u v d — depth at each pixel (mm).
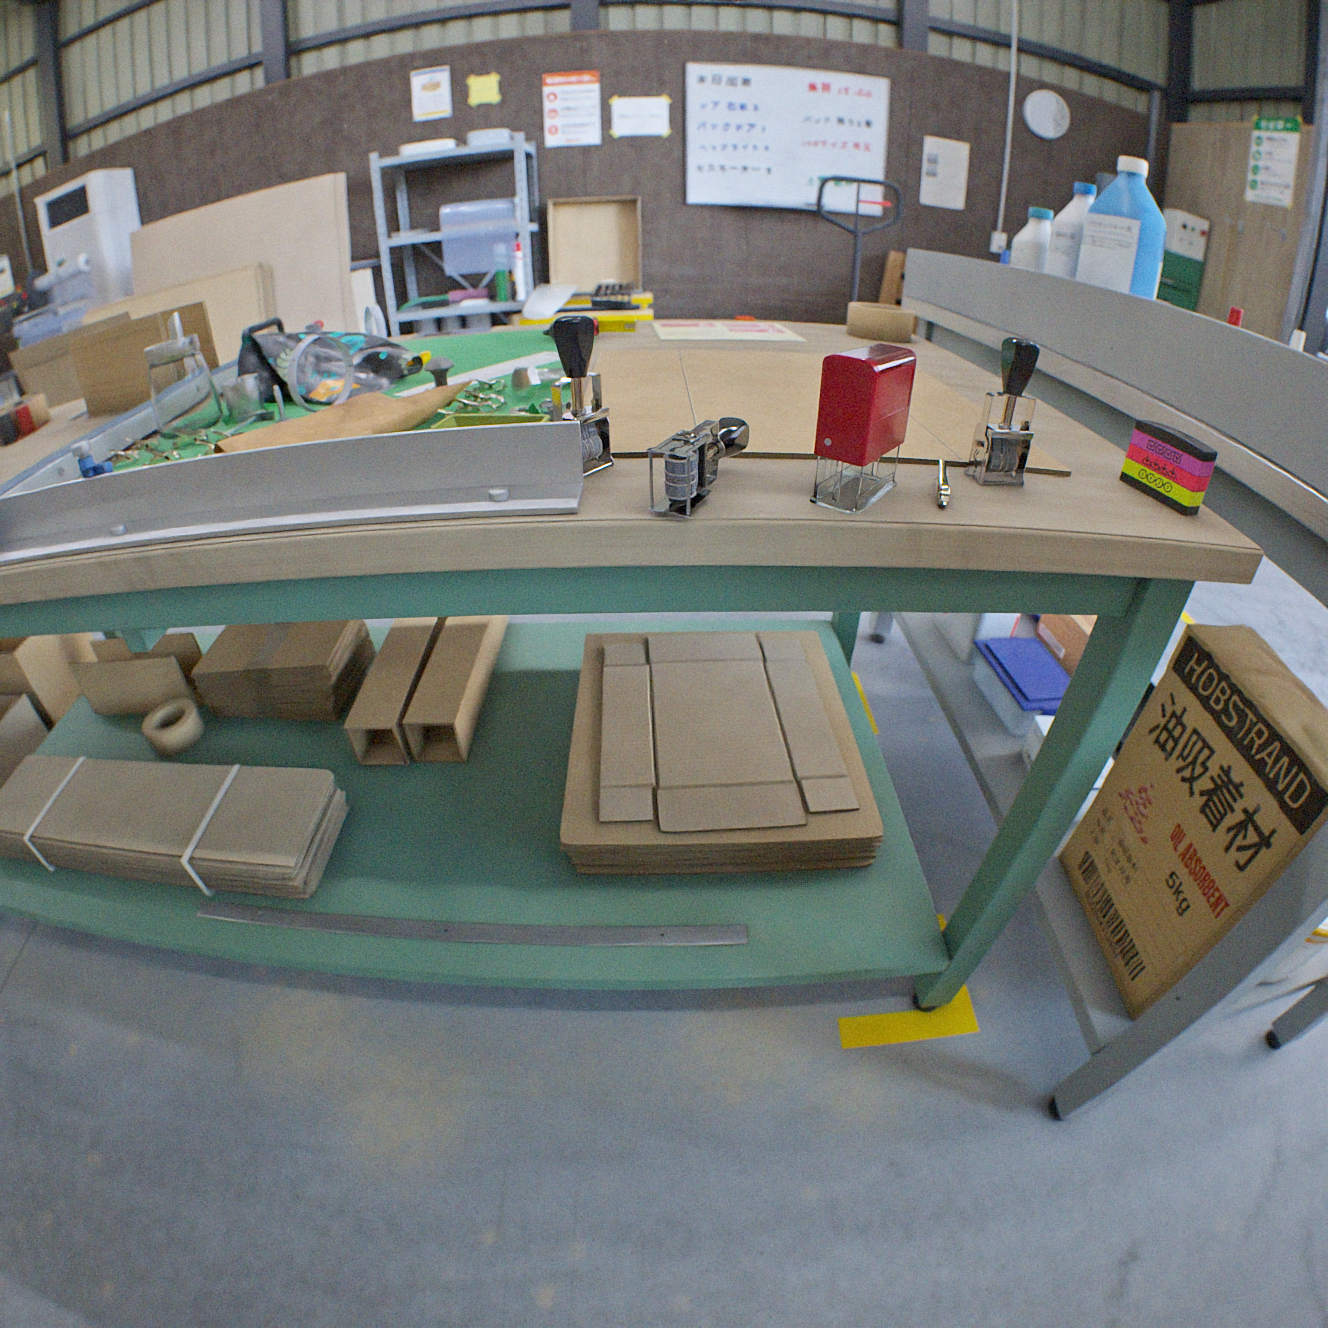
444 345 925
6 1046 735
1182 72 2301
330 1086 800
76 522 410
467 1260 626
